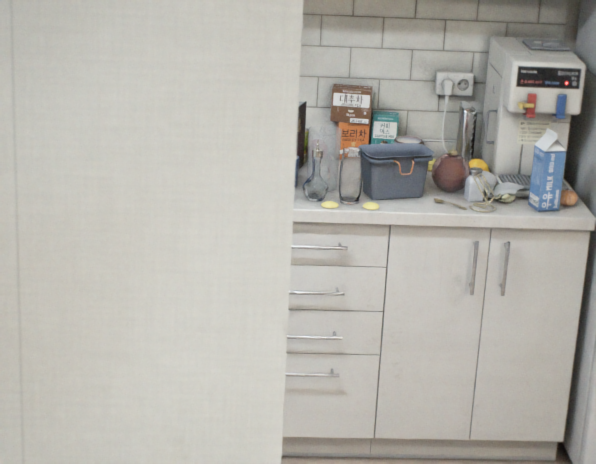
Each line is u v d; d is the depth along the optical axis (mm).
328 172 4088
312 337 3895
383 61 4235
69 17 878
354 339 3953
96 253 936
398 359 3983
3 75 889
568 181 4255
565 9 4209
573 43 4260
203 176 920
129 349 962
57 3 874
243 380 976
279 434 993
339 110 4198
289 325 3926
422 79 4262
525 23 4218
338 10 4171
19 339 955
